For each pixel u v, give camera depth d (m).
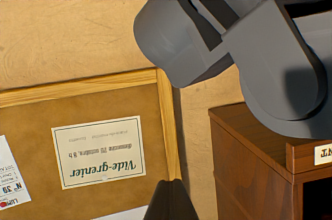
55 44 0.516
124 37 0.535
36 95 0.507
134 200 0.594
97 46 0.530
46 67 0.522
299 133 0.179
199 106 0.591
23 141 0.528
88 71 0.537
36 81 0.524
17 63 0.512
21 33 0.503
